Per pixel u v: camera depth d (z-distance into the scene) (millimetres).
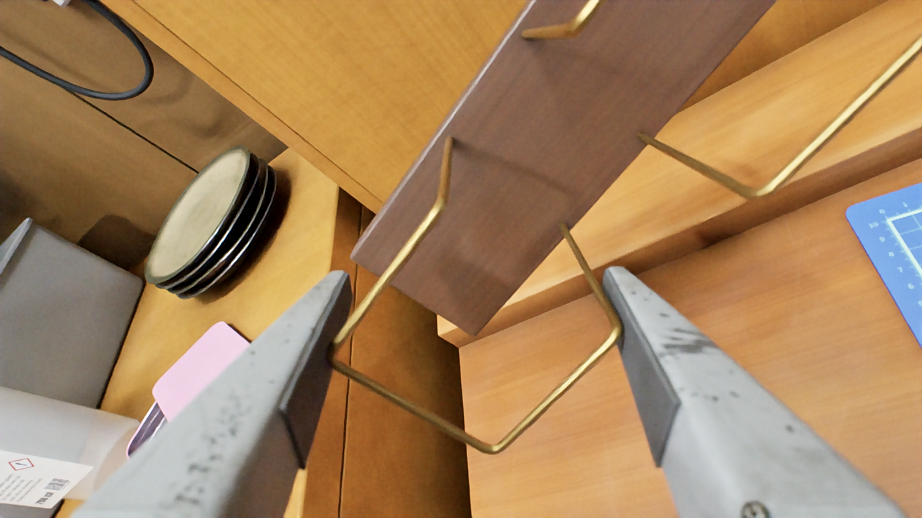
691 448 86
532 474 316
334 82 310
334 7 274
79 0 428
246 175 427
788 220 297
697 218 302
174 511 71
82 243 666
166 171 581
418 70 308
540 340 361
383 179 377
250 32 281
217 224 444
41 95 494
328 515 282
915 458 217
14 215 617
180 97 508
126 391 483
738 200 292
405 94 320
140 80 490
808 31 307
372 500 314
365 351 367
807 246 284
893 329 243
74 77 482
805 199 291
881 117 266
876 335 246
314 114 327
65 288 520
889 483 218
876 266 257
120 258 696
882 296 252
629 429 294
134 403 459
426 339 443
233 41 284
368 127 338
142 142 547
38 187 585
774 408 87
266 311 394
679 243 315
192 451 81
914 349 234
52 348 487
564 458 309
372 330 384
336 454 305
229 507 74
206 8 269
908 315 240
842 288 264
